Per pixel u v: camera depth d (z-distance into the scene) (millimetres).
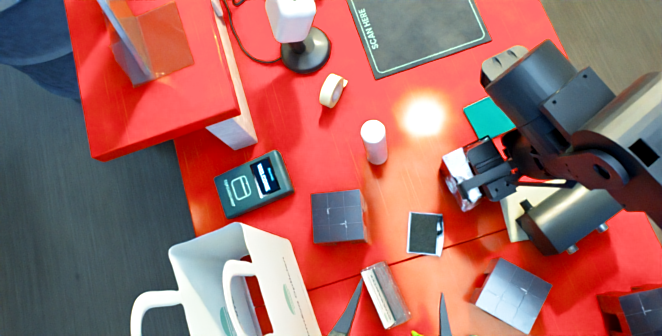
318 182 812
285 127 844
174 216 1797
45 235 1860
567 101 348
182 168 856
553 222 669
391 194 789
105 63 713
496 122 784
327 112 839
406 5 860
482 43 823
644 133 286
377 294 713
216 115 668
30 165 1942
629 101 302
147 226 1804
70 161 1918
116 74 705
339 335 476
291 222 803
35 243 1859
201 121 672
